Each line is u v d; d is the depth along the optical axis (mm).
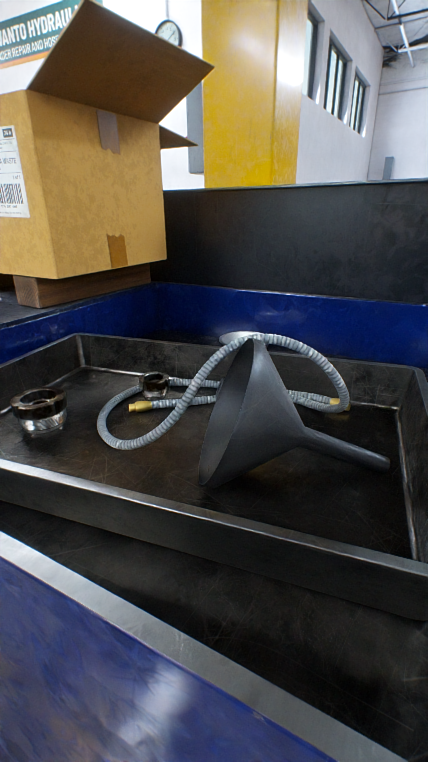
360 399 613
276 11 1306
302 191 813
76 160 672
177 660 162
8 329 666
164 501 324
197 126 1591
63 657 220
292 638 291
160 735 194
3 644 265
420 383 529
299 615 307
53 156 634
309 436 437
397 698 255
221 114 1502
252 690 152
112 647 186
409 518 392
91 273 824
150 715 192
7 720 332
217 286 928
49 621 212
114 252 785
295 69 1500
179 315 1000
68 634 206
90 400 648
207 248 963
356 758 133
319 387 631
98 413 606
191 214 952
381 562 266
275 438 394
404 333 758
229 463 365
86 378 733
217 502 419
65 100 634
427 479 389
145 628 175
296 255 865
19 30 4575
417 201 725
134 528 365
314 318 833
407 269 772
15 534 388
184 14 3677
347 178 8741
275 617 305
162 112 788
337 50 6843
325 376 624
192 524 329
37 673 252
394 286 794
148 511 341
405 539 369
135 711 199
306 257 857
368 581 291
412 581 275
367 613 307
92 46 558
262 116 1435
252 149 1492
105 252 766
